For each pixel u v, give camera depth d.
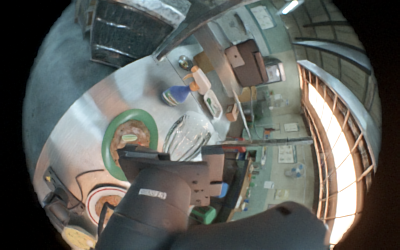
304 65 0.118
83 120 0.170
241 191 1.511
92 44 0.365
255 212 1.730
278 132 3.159
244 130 3.611
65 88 0.332
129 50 0.650
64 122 0.109
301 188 1.417
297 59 1.882
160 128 0.400
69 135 0.123
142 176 0.071
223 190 1.591
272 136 3.215
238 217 1.844
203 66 0.620
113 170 0.221
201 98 0.624
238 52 0.295
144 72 0.349
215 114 0.720
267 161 2.680
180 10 0.425
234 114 0.843
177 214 0.051
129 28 0.418
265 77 0.317
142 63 0.339
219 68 0.352
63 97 0.327
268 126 3.650
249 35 2.158
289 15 0.931
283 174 2.058
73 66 0.355
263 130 3.081
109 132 0.231
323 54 0.911
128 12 0.265
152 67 0.378
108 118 0.243
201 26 0.238
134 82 0.318
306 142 0.334
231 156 2.904
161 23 0.459
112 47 0.528
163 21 0.452
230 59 0.329
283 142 0.419
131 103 0.311
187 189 0.083
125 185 0.251
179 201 0.063
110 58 0.645
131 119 0.298
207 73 0.709
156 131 0.364
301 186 1.454
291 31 1.326
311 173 1.460
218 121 0.751
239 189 1.578
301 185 1.472
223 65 0.336
